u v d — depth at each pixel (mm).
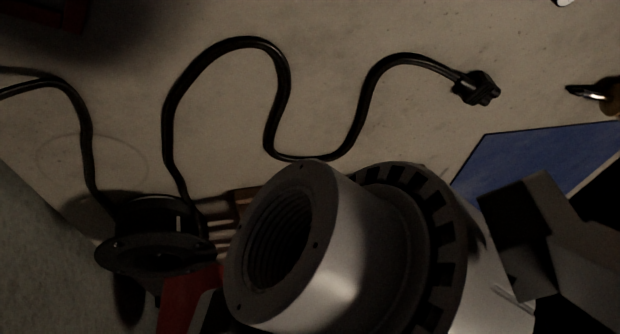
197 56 186
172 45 177
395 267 76
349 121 255
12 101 182
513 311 79
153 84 195
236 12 169
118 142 227
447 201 80
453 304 67
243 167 276
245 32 180
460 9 190
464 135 297
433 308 72
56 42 161
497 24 203
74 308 302
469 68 230
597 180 2750
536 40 218
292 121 244
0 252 220
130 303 435
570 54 235
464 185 373
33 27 152
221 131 238
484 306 72
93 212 289
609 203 3081
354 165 303
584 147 357
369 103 237
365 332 76
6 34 151
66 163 233
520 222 61
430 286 74
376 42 200
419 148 300
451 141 301
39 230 269
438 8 187
